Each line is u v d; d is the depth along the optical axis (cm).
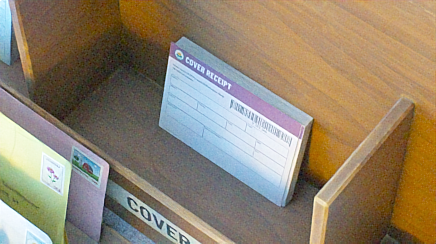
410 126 89.9
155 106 110.9
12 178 100.4
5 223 96.5
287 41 93.2
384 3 82.1
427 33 81.2
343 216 87.3
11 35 111.3
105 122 109.9
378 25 84.2
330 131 97.9
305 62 93.5
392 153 89.5
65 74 105.6
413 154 92.1
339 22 87.0
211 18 98.4
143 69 112.5
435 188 93.2
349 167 84.1
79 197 103.0
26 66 100.5
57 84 105.4
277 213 104.1
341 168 84.1
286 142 99.8
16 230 95.9
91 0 102.7
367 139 85.5
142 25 106.9
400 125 87.1
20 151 97.9
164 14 103.0
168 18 103.0
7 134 98.0
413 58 84.1
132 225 106.5
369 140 85.4
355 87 91.3
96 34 106.4
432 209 95.5
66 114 109.6
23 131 96.5
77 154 100.3
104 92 111.8
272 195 104.3
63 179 96.0
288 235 102.8
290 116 98.3
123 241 105.1
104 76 111.8
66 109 109.1
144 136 108.9
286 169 101.5
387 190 94.4
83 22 103.5
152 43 107.9
